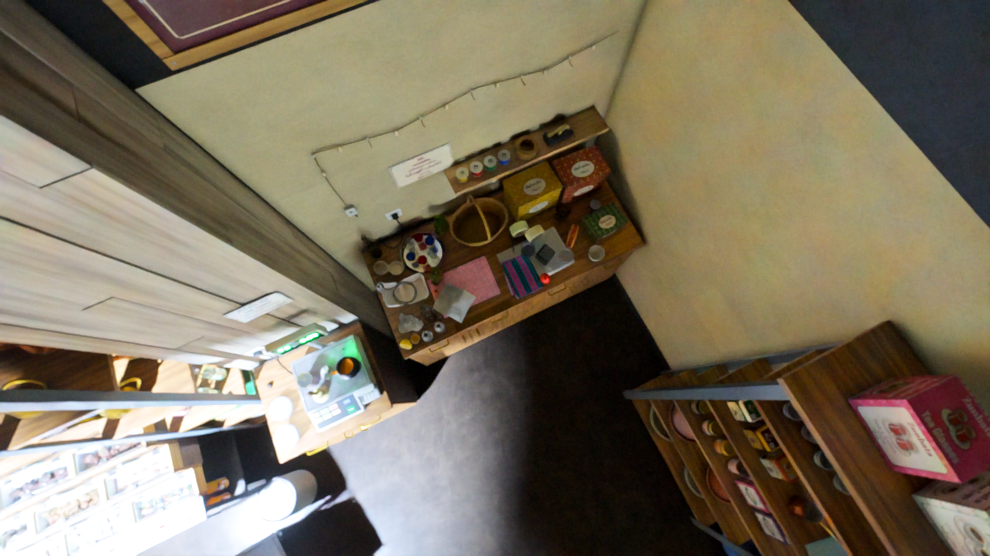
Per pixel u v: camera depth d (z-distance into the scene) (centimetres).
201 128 133.6
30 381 141.2
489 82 174.6
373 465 301.2
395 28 132.8
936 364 126.2
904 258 121.8
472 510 292.4
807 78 125.7
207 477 277.3
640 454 302.0
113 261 111.1
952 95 96.5
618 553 284.2
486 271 248.7
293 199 185.3
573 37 173.2
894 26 101.0
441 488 296.5
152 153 110.0
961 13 89.4
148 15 98.6
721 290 210.7
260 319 184.5
